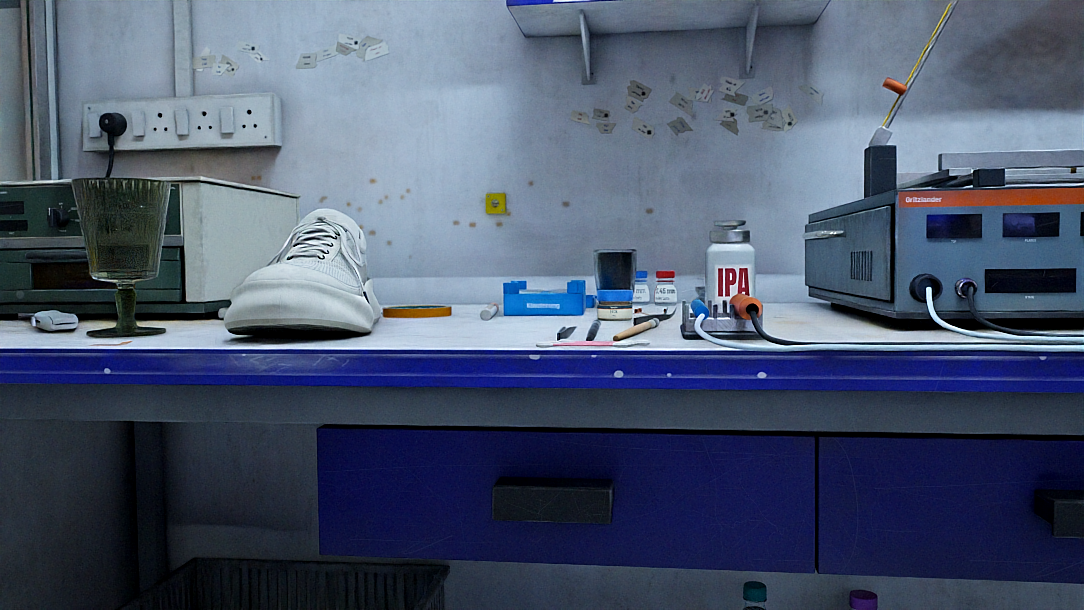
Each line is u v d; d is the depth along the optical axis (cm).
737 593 133.3
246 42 140.2
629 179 132.8
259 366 69.8
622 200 133.1
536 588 137.7
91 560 134.3
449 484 72.5
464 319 101.9
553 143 134.1
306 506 142.4
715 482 69.4
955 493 66.9
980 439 66.5
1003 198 76.7
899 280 78.3
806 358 63.8
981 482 66.6
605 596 136.2
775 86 129.2
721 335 72.9
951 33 125.4
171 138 139.2
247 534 144.1
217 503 144.6
